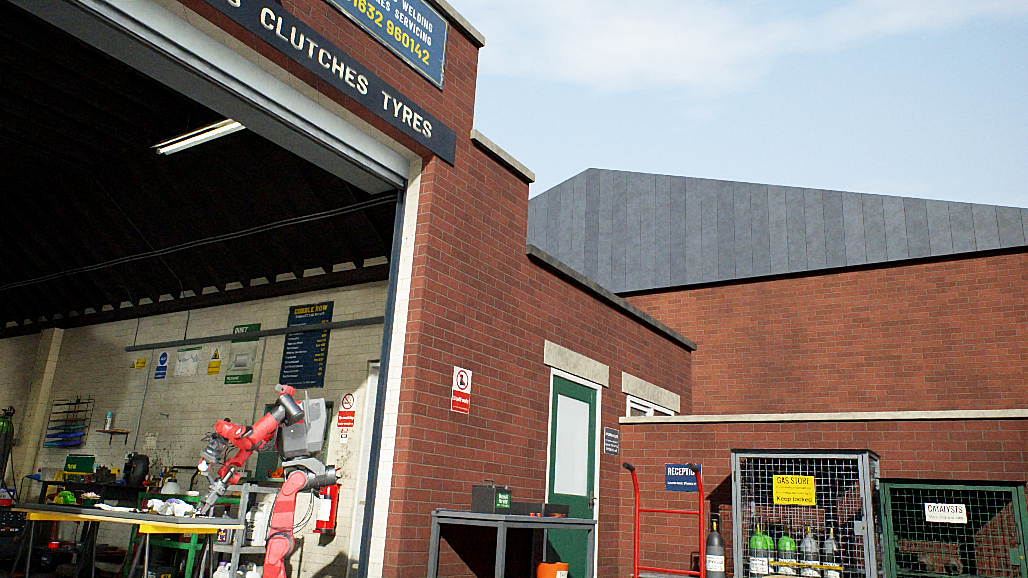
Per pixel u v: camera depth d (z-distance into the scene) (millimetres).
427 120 5110
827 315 10187
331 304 6818
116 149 6936
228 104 4377
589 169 12857
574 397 6528
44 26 5063
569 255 12618
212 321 7747
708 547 5885
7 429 8481
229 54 4069
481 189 5605
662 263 11634
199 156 6691
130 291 8533
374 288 6575
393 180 5144
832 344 10054
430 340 4914
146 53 3913
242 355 7328
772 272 10653
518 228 5995
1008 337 8985
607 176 12617
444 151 5238
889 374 9582
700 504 3773
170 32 3778
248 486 5377
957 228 9505
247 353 7294
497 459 5416
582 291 6825
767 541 6017
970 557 5433
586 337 6797
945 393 9189
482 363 5383
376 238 6376
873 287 9960
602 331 7088
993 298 9175
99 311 8995
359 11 4642
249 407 7071
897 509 5760
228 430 4152
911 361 9484
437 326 4991
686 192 11729
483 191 5625
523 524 4603
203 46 3934
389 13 4886
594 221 12523
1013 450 5460
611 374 7156
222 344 7552
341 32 4506
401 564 4466
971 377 9084
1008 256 9205
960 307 9344
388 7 4884
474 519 5022
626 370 7454
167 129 6528
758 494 6308
